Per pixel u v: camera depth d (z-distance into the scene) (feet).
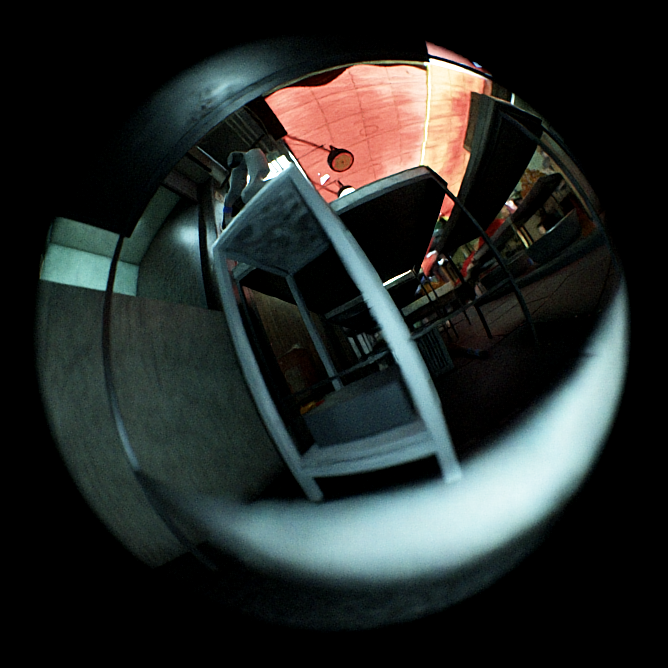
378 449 1.024
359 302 6.609
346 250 1.052
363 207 2.392
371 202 2.328
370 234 3.174
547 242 0.877
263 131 3.940
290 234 2.156
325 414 1.403
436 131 4.680
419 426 1.022
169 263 3.982
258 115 2.850
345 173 7.163
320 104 3.180
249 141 4.201
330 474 1.121
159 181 0.802
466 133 0.869
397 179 2.034
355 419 1.299
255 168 2.056
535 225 6.778
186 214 4.004
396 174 2.037
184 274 3.550
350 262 1.043
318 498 1.184
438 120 3.927
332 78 1.988
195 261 3.422
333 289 5.090
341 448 1.268
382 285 2.268
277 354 11.096
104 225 0.576
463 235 3.080
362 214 2.547
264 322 11.515
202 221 3.539
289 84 1.994
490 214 2.430
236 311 1.560
